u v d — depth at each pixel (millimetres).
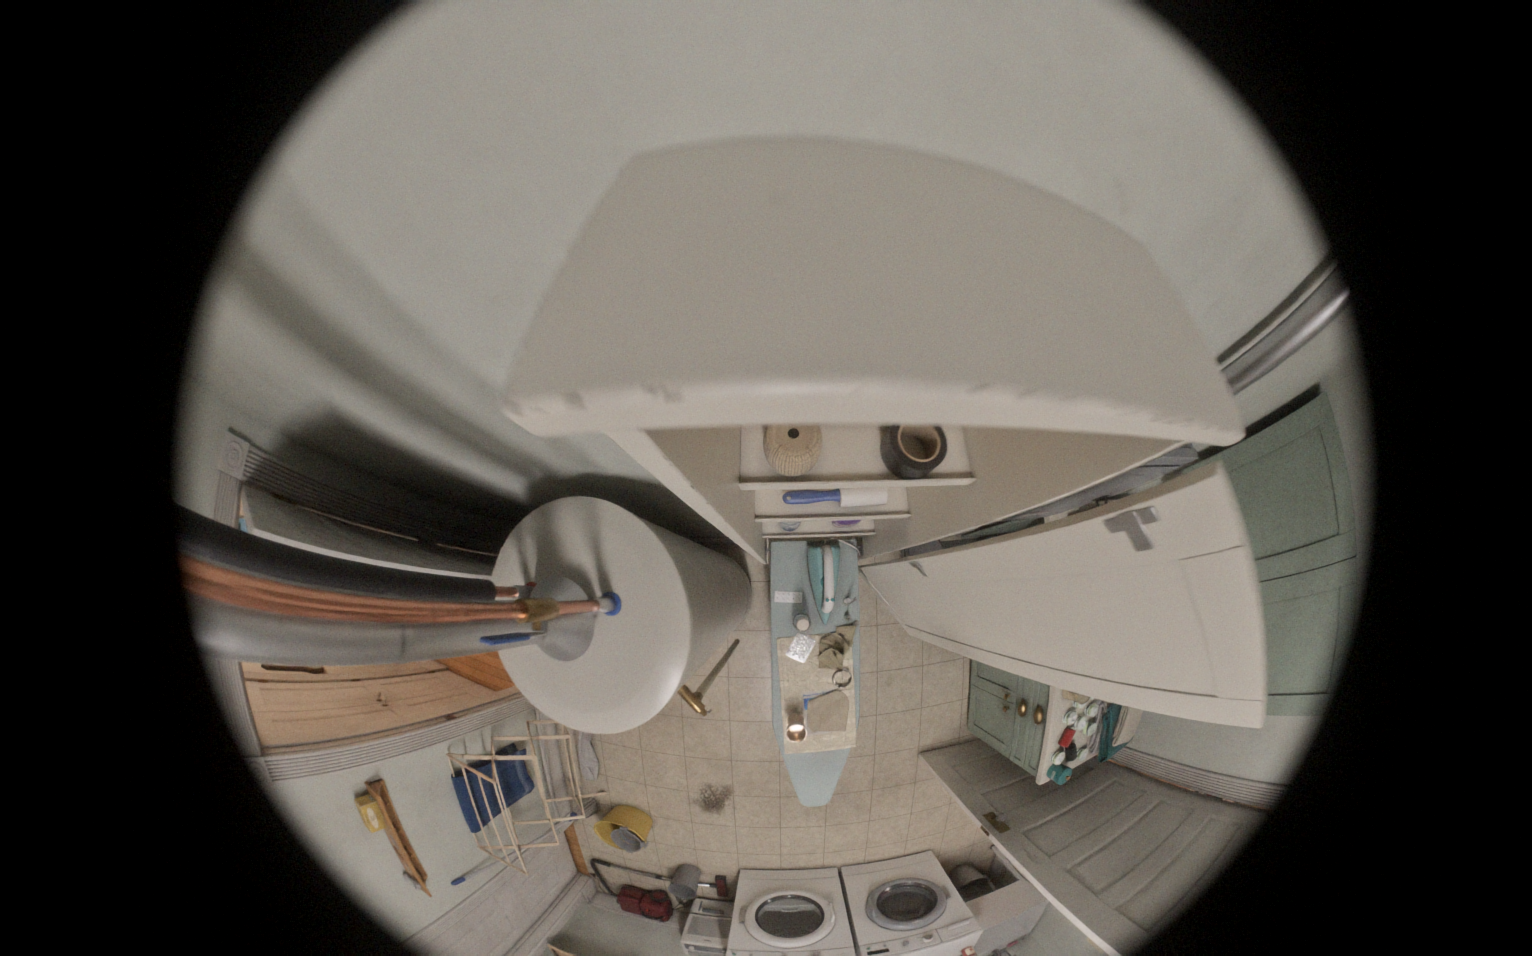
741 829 1449
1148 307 95
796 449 404
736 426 440
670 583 600
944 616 755
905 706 1719
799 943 574
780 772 1605
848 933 631
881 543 942
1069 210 121
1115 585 227
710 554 1184
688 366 79
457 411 401
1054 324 85
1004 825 699
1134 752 625
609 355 81
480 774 711
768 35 69
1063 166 106
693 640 607
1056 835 491
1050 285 92
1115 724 720
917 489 682
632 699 525
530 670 531
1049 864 358
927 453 466
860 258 91
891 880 1034
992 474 406
